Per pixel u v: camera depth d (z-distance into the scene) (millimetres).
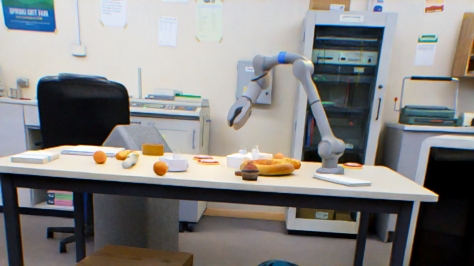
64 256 3178
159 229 2778
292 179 1854
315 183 1789
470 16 3810
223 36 4094
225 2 4018
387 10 3967
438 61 4056
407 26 3993
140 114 3643
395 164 3815
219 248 3551
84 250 2593
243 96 2205
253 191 1770
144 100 3677
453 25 3974
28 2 4113
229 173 1914
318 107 2045
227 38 4096
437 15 3959
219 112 4277
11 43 4221
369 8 3913
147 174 1763
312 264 3315
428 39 4011
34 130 4029
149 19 4092
